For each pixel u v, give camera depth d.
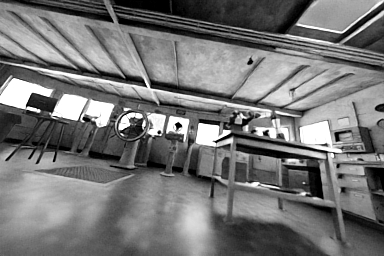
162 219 0.796
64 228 0.567
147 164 3.512
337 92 2.173
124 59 2.326
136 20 1.468
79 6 1.432
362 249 0.884
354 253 0.811
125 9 1.381
